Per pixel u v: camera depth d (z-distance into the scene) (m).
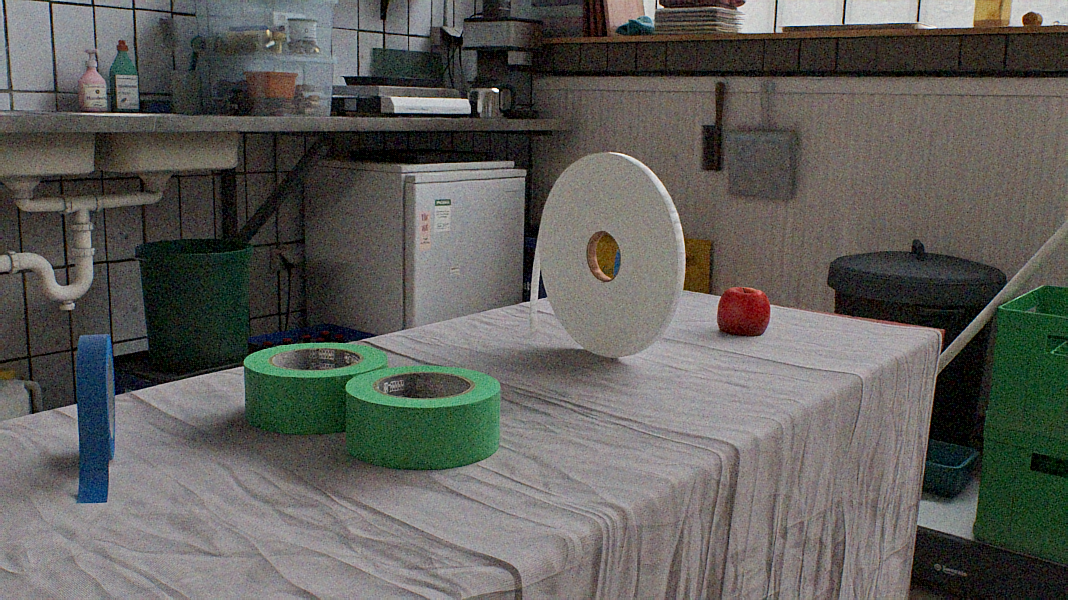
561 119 3.709
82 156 2.446
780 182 3.330
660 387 1.021
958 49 2.940
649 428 0.889
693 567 0.797
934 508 2.353
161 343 2.784
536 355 1.139
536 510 0.700
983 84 2.928
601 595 0.685
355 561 0.618
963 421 2.775
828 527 1.039
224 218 3.330
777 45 3.287
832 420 1.009
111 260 3.061
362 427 0.785
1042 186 2.868
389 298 3.316
